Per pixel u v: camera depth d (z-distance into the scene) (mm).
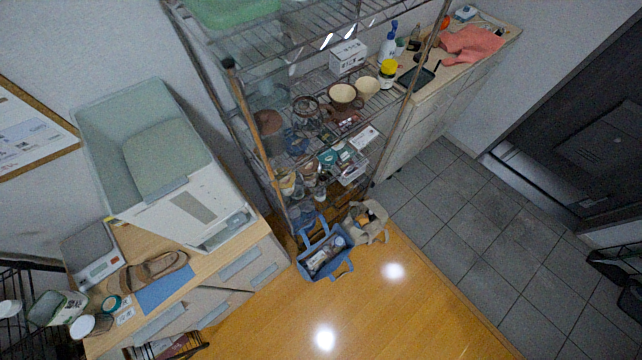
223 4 343
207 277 706
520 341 1343
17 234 662
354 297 1439
